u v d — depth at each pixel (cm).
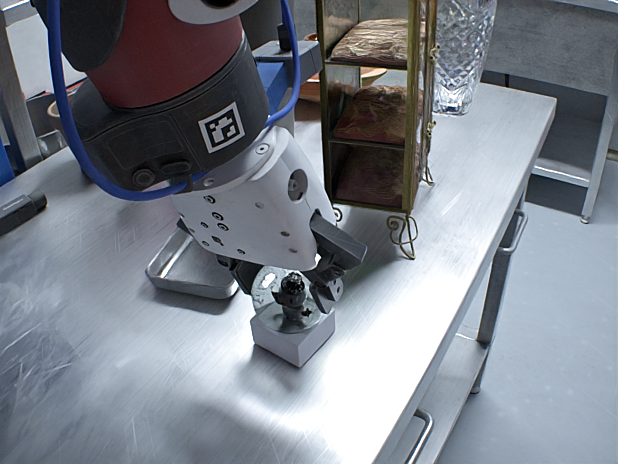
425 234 60.1
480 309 160.8
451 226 61.1
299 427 40.7
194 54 23.7
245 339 48.6
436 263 55.9
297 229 33.8
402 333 48.3
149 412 42.1
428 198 66.0
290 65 35.7
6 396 43.0
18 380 44.6
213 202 33.1
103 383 44.5
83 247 61.0
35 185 74.1
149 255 59.3
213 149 27.9
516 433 124.2
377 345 47.3
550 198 208.3
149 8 20.9
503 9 167.7
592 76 163.5
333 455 38.5
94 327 50.2
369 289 53.3
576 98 230.3
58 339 48.9
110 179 28.4
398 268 55.6
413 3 42.6
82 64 22.8
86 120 26.1
